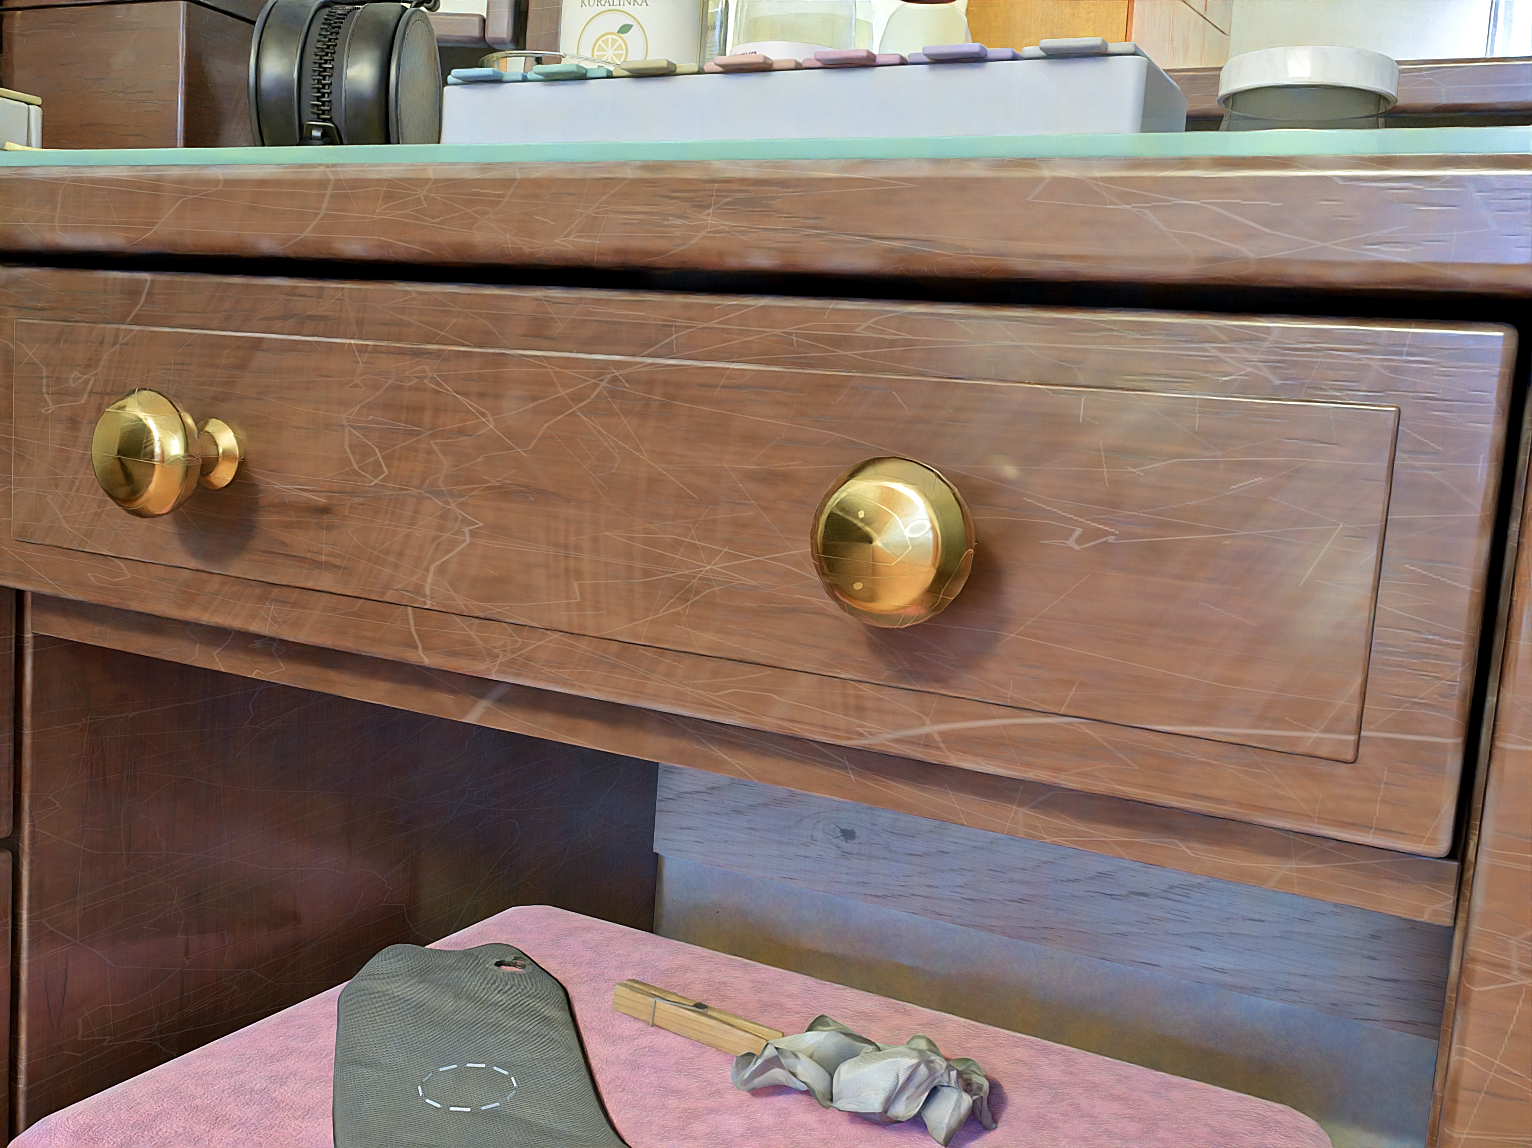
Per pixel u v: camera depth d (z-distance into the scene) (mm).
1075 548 302
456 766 705
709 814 865
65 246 424
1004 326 307
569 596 361
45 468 447
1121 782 303
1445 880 295
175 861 558
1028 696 309
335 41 520
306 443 398
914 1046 521
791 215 315
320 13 529
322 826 627
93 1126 467
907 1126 506
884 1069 468
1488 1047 274
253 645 443
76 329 437
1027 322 305
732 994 607
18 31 594
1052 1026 796
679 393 343
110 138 576
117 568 438
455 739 702
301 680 435
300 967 626
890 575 286
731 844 860
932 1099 484
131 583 436
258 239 387
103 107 577
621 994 576
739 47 643
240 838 586
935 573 284
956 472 313
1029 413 305
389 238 366
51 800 506
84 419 438
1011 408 306
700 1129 494
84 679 512
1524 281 253
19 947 505
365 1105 486
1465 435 269
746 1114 506
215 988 584
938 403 314
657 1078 528
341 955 648
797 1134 495
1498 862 271
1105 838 326
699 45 659
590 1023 569
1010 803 336
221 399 411
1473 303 279
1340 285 269
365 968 598
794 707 337
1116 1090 546
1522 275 253
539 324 362
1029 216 291
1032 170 290
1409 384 273
